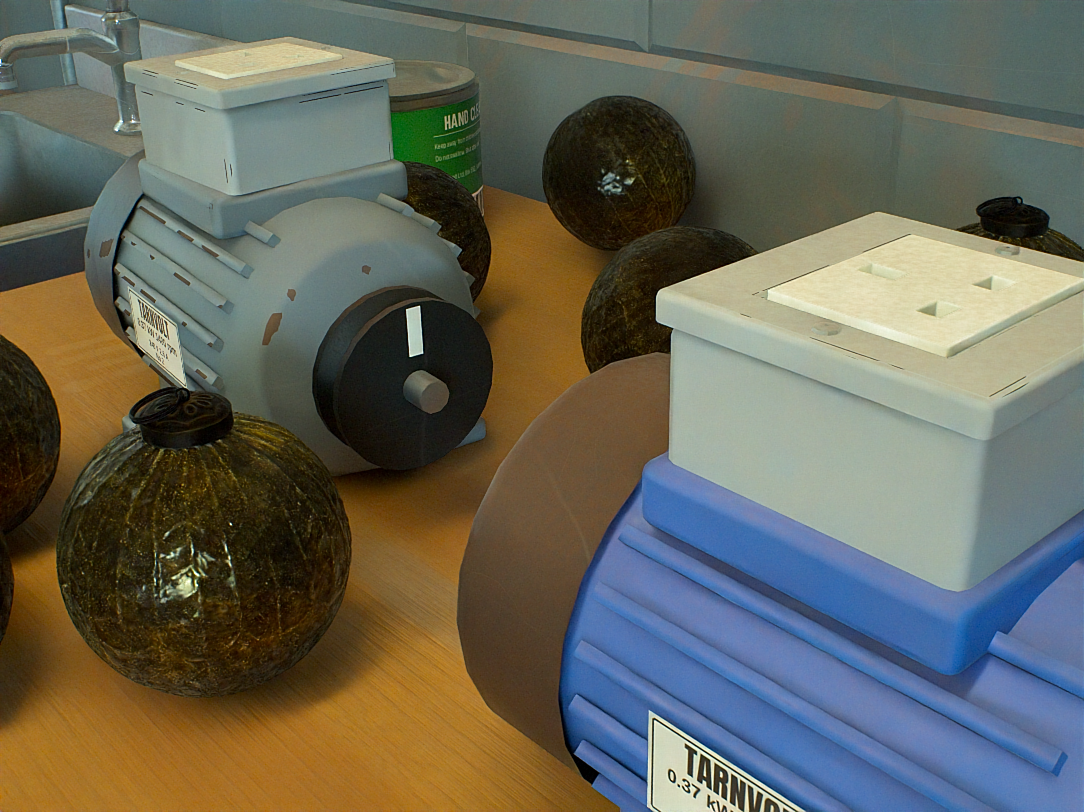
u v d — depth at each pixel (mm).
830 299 282
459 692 455
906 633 265
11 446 512
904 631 265
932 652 261
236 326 517
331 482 450
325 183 549
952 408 243
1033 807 251
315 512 428
